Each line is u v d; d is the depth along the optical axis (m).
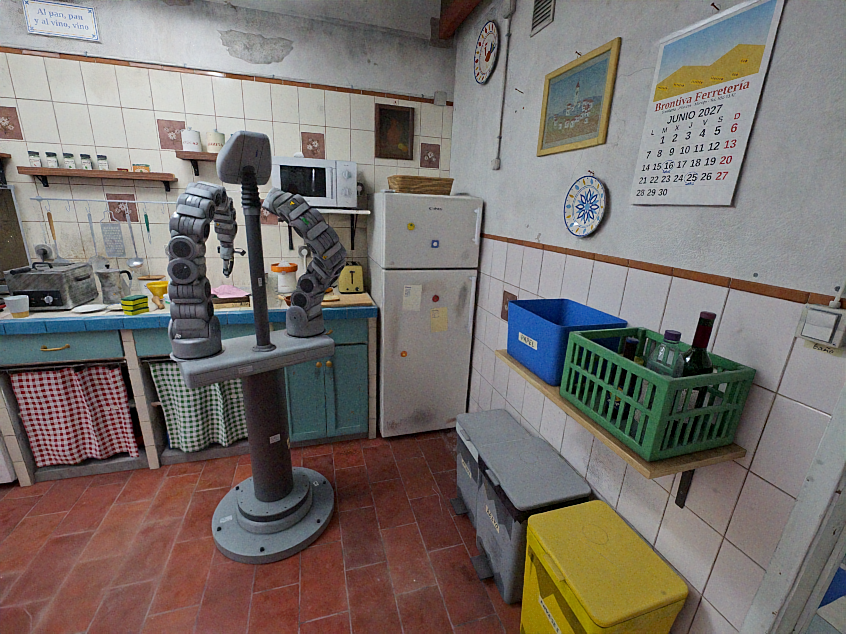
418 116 2.393
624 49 1.123
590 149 1.281
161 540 1.574
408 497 1.877
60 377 1.748
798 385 0.753
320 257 1.379
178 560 1.490
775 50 0.760
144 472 1.960
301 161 1.948
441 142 2.485
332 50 2.149
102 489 1.831
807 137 0.719
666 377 0.743
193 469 2.000
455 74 2.376
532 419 1.710
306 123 2.219
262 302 1.387
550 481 1.320
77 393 1.808
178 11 1.898
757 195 0.807
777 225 0.775
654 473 0.767
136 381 1.831
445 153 2.512
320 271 1.497
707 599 0.953
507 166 1.817
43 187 1.944
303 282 1.533
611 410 0.878
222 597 1.358
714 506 0.928
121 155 2.003
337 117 2.258
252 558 1.480
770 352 0.798
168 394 1.928
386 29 2.197
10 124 1.833
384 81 2.276
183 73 1.980
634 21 1.083
